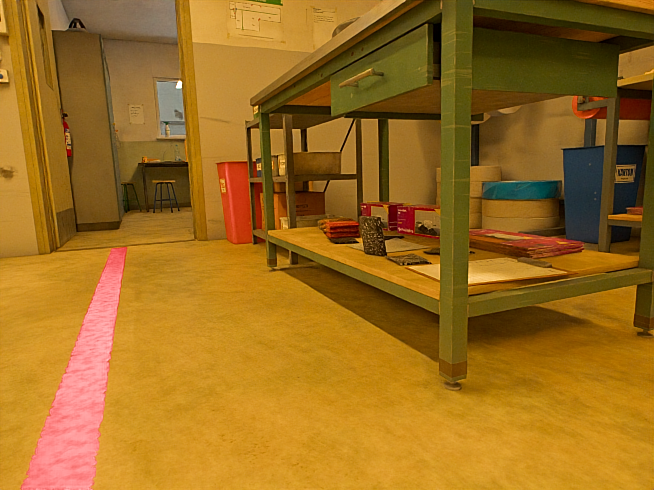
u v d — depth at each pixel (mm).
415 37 895
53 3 4771
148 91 7212
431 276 1020
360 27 1024
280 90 1693
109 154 4198
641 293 1137
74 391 949
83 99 4055
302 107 2058
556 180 3023
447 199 844
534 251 1187
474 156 3961
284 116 2147
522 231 2840
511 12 829
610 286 1049
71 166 4087
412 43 906
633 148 2503
